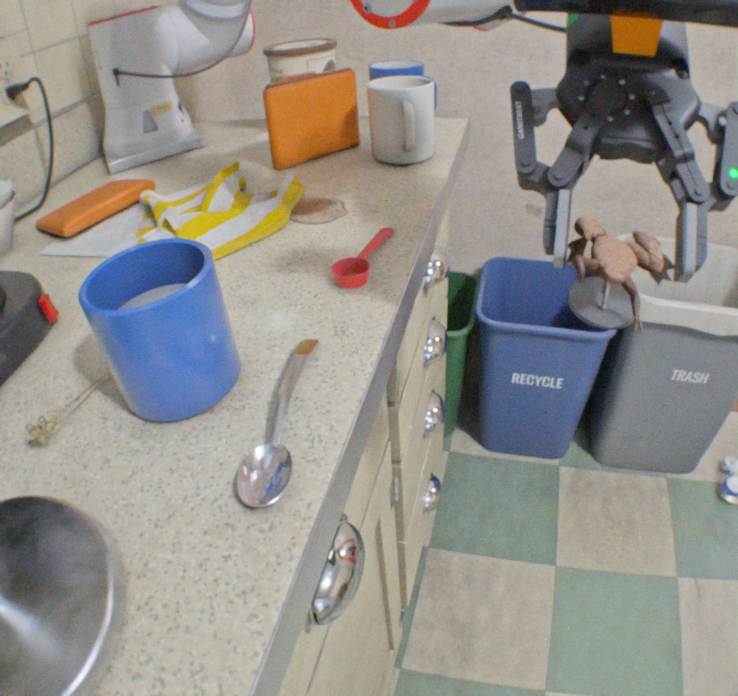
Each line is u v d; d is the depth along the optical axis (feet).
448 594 3.682
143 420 1.052
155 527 0.848
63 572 0.729
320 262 1.501
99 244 1.727
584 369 3.774
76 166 2.525
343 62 3.749
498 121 3.763
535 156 0.873
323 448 0.972
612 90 0.817
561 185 0.852
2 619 0.651
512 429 4.407
